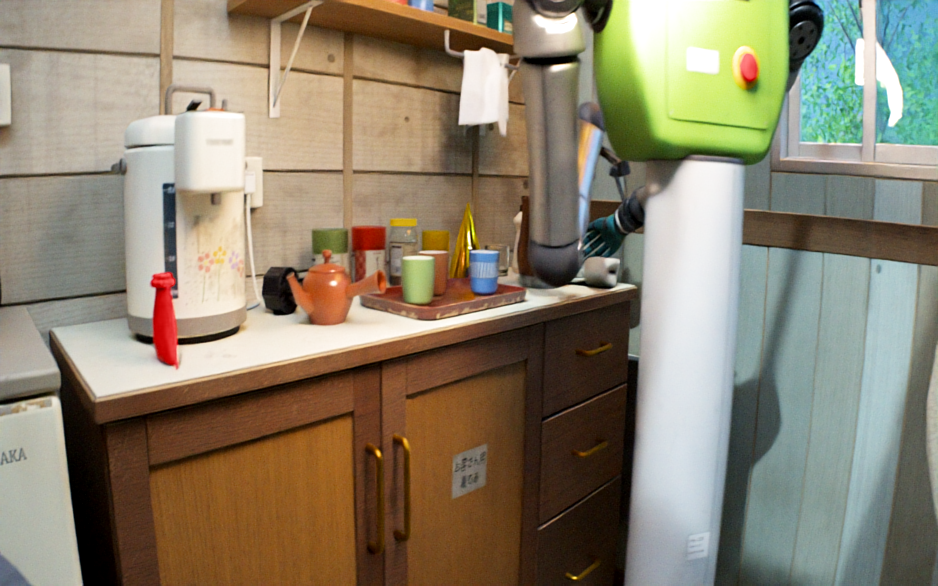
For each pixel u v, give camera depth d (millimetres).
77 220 1024
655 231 853
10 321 821
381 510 987
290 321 1108
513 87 1870
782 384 1454
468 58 1442
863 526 1305
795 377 1427
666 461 856
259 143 1288
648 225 872
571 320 1401
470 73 1446
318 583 958
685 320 825
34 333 757
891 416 1250
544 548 1407
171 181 880
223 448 823
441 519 1155
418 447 1096
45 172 972
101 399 678
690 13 772
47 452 609
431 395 1109
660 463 862
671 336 838
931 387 858
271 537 889
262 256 1318
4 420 572
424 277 1181
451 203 1721
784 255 1430
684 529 853
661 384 855
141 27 1074
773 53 804
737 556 1564
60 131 985
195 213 901
